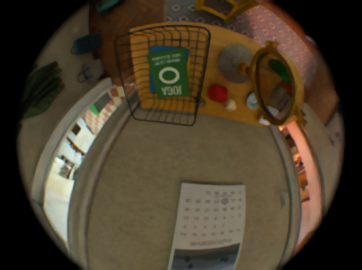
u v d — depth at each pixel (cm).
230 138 41.1
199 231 18.1
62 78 34.9
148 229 18.2
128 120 45.1
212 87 30.6
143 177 28.7
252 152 36.6
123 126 41.4
